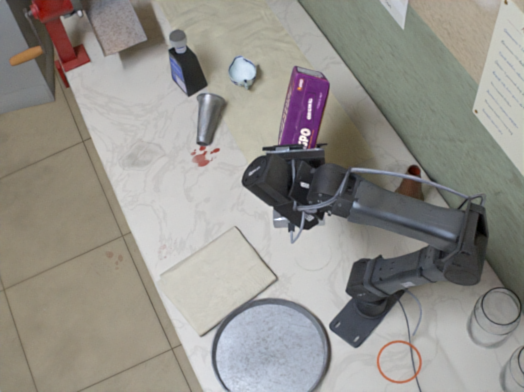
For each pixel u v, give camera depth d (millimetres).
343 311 1431
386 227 1085
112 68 1817
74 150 2779
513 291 1424
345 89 1728
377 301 1367
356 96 1715
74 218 2621
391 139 1645
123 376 2302
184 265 1509
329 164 1100
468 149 1354
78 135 2815
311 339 1413
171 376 2292
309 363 1389
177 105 1739
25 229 2612
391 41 1470
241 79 1753
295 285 1478
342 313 1429
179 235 1557
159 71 1799
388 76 1568
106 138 1704
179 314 1463
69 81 1808
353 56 1714
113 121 1729
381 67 1582
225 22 1868
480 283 1449
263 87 1747
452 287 1450
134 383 2287
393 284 1257
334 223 1545
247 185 1107
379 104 1693
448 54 1264
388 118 1678
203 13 1891
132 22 1728
